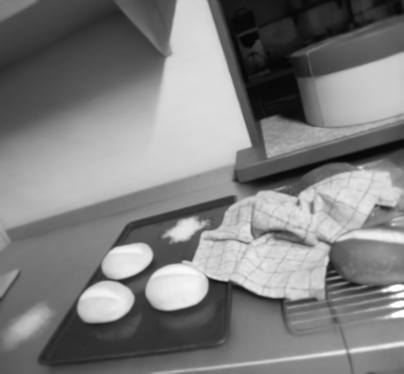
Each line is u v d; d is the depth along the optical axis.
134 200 0.979
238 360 0.373
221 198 0.783
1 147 0.992
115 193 0.998
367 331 0.347
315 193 0.478
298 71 0.783
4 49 0.709
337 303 0.396
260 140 0.889
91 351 0.468
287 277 0.428
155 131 0.895
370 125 0.692
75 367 0.454
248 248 0.510
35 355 0.509
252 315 0.429
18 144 0.979
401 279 0.355
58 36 0.788
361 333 0.347
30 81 0.889
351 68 0.670
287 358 0.353
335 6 3.030
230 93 0.823
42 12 0.575
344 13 3.042
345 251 0.383
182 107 0.856
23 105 0.923
